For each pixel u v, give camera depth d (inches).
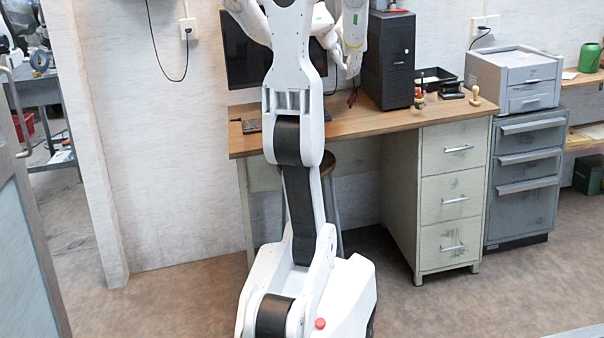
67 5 82.10
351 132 76.41
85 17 85.35
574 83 98.48
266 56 87.28
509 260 95.78
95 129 90.16
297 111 60.05
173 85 92.26
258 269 72.80
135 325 88.56
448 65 102.85
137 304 93.89
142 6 86.70
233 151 73.60
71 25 83.00
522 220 95.56
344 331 62.43
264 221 105.68
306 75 58.44
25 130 53.93
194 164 98.16
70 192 143.12
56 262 109.86
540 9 103.12
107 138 92.90
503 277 91.35
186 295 94.95
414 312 85.00
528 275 91.23
